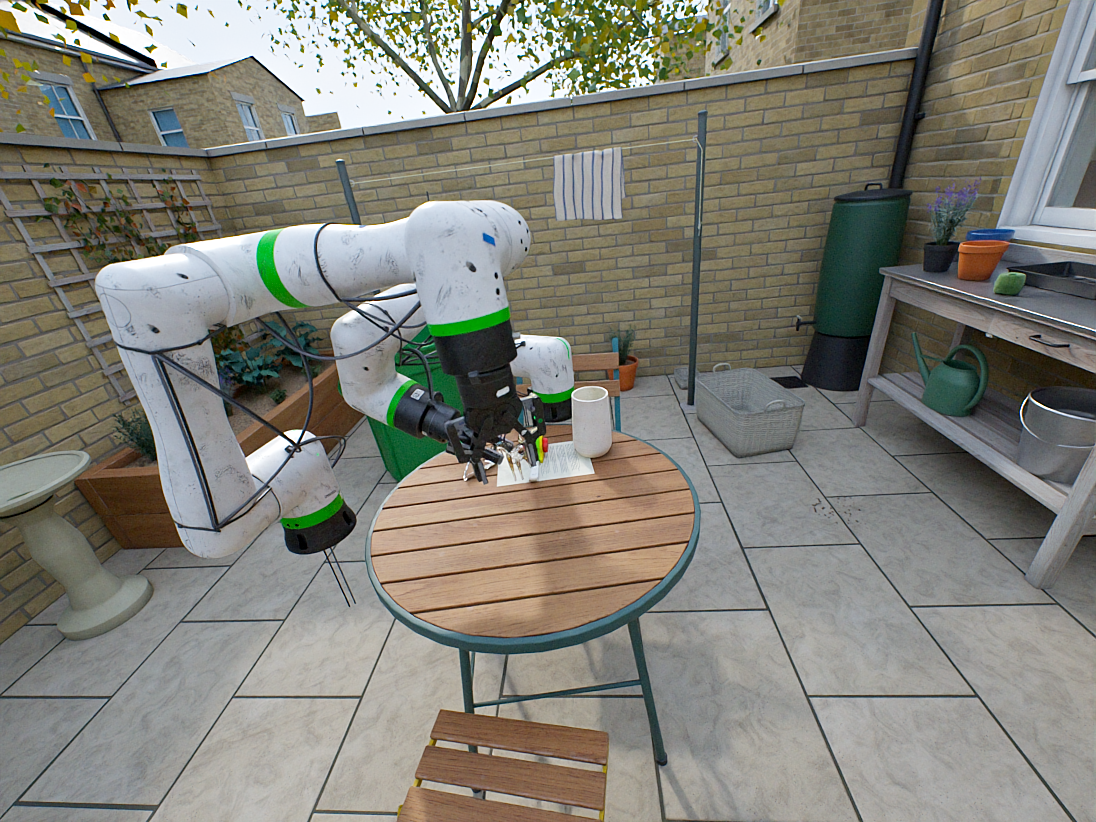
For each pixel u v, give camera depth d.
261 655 1.646
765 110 2.682
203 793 1.262
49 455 1.796
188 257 0.634
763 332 3.304
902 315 2.837
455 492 1.148
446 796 0.801
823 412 2.744
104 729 1.460
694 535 0.925
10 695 1.611
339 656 1.605
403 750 1.306
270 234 0.698
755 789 1.135
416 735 1.338
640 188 2.915
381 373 0.838
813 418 2.695
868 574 1.669
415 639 1.632
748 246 3.038
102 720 1.488
